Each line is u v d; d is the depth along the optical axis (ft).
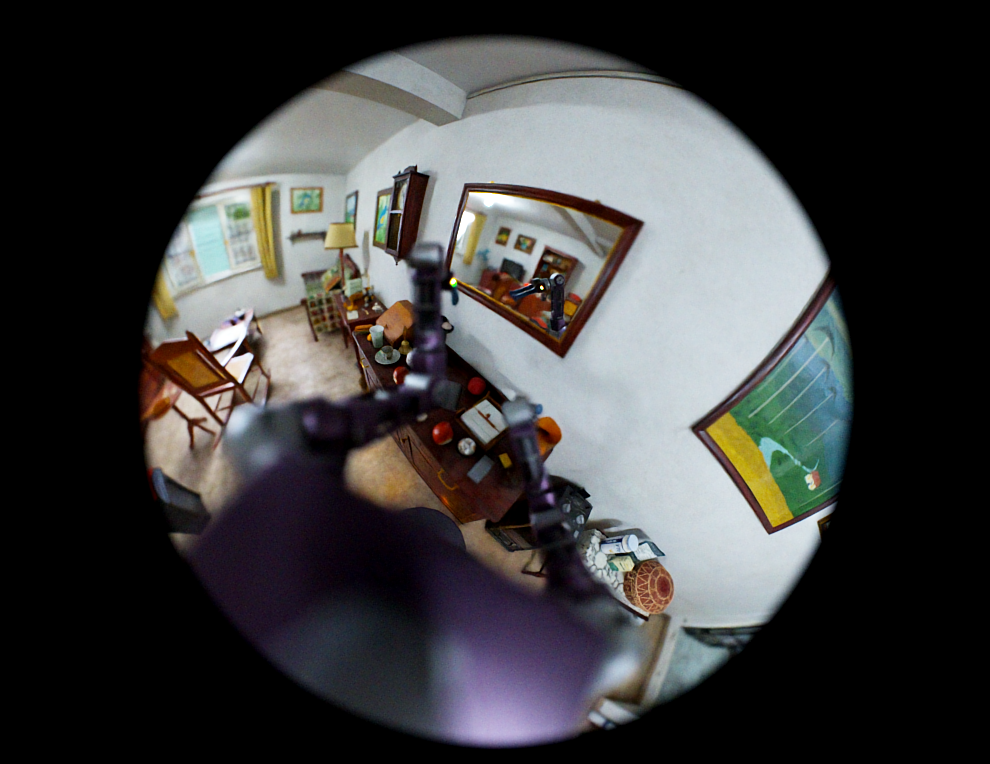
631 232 0.972
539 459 1.300
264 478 0.186
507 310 2.183
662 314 1.170
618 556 1.963
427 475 3.285
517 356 2.467
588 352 1.811
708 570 1.153
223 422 1.996
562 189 1.141
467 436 2.333
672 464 1.508
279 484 0.199
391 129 1.371
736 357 0.796
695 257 0.764
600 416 1.994
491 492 1.912
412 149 1.680
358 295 4.469
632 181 0.745
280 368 4.250
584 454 2.354
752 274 0.463
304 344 5.388
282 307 5.945
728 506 0.997
